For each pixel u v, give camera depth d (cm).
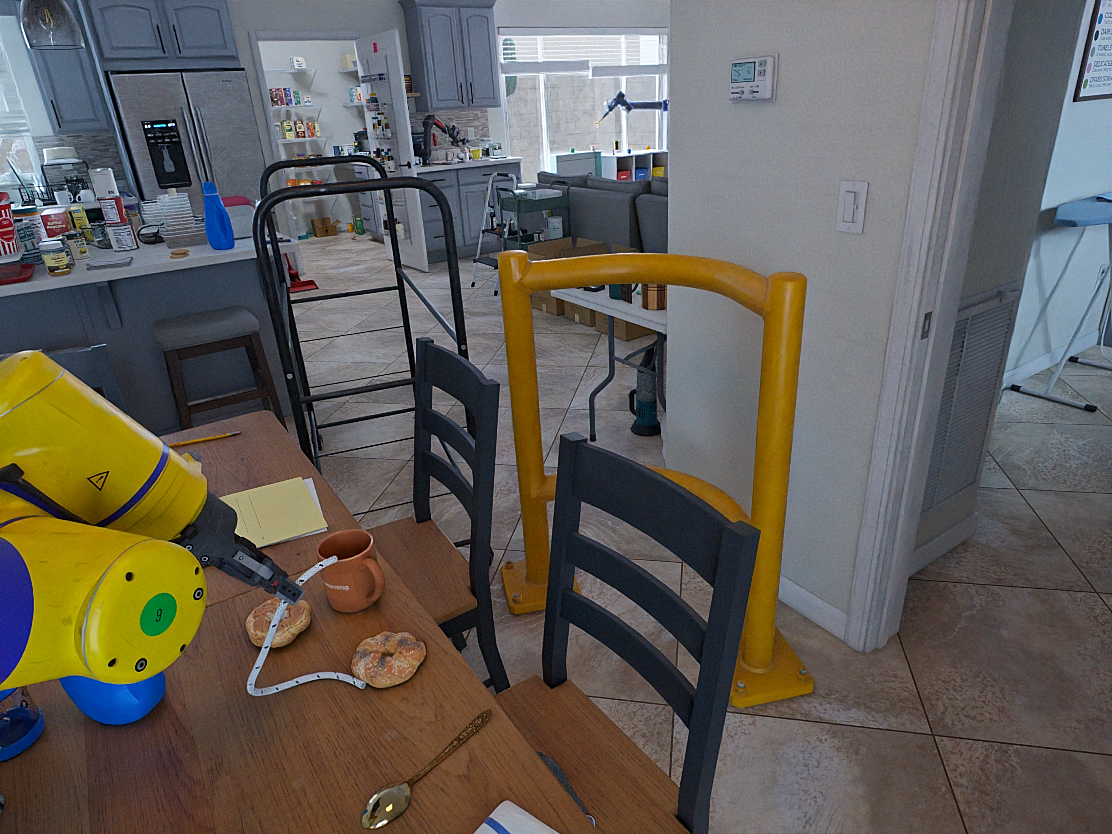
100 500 61.1
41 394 57.0
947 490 216.7
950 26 131.9
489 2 673.2
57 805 76.1
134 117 505.6
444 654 93.8
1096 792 151.8
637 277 184.2
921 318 153.7
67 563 45.3
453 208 685.6
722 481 223.3
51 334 298.8
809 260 173.9
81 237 299.3
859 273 163.4
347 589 100.3
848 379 173.7
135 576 47.4
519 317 184.5
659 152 834.0
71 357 173.4
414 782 76.0
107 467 60.9
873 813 150.2
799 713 175.1
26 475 56.2
